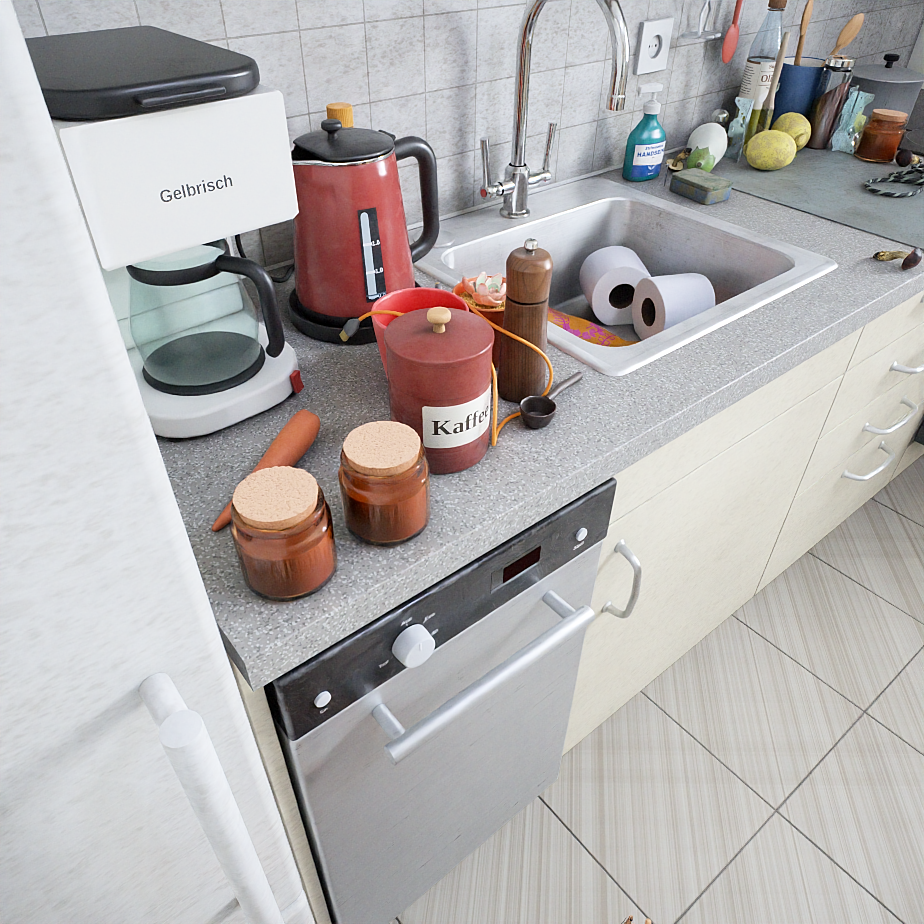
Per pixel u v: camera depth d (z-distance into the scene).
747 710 1.535
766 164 1.412
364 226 0.840
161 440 0.757
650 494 0.962
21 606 0.334
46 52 0.643
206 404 0.746
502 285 0.823
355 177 0.810
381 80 1.039
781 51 1.385
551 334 0.928
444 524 0.664
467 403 0.671
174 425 0.737
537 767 1.198
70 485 0.319
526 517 0.706
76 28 0.785
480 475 0.718
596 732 1.494
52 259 0.269
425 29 1.042
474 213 1.247
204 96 0.575
